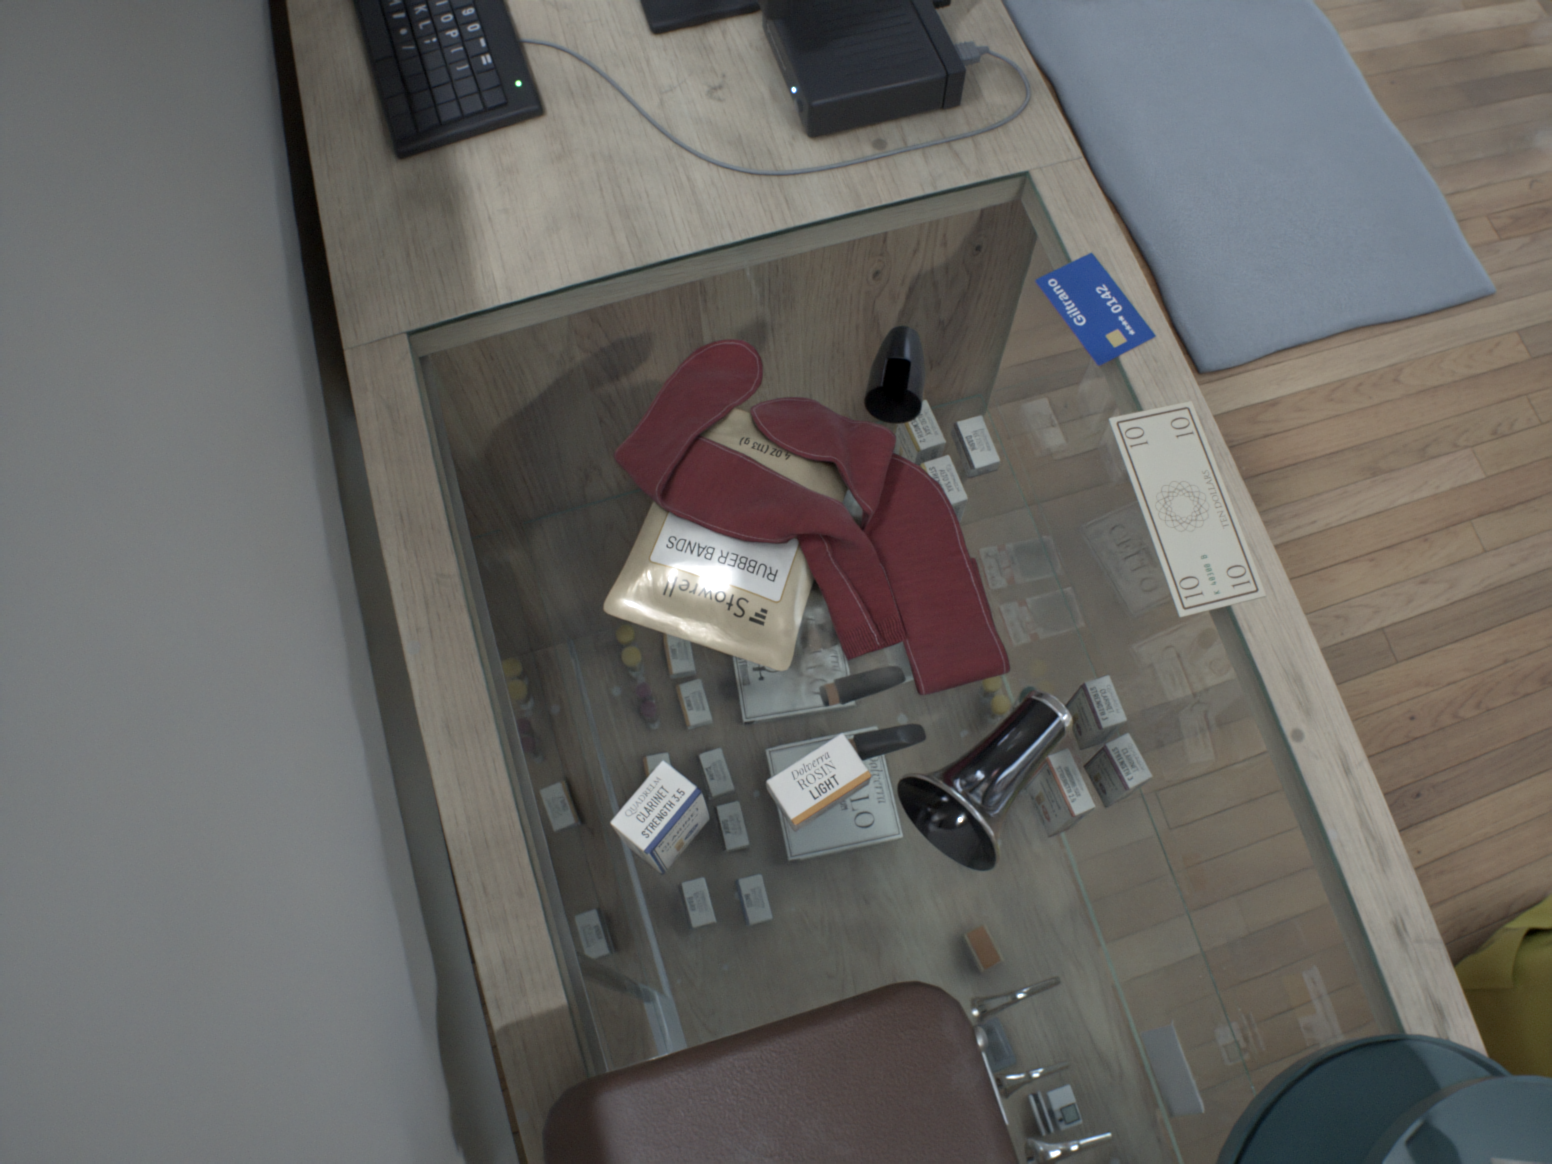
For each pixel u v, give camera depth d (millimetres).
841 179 999
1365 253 2109
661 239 977
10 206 483
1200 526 896
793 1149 660
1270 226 2124
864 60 984
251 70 1010
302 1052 575
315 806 711
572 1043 771
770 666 839
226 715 607
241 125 934
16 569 425
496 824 819
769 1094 670
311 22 1060
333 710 806
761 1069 674
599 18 1059
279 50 1153
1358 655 1860
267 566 743
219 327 759
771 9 915
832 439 881
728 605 843
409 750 995
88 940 406
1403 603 1890
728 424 898
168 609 566
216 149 843
